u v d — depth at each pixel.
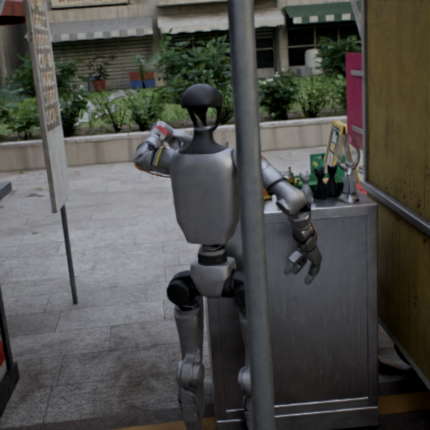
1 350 2.147
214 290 1.986
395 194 2.310
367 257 2.172
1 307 2.205
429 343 2.087
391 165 2.328
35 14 3.283
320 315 2.218
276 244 2.145
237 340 2.225
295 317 2.215
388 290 2.481
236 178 1.909
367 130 2.589
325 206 2.133
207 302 2.185
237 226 2.122
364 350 2.261
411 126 2.093
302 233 1.888
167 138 2.301
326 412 2.313
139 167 2.106
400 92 2.170
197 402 2.155
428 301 2.065
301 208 1.823
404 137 2.168
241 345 2.231
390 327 2.495
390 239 2.404
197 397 2.154
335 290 2.198
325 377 2.279
